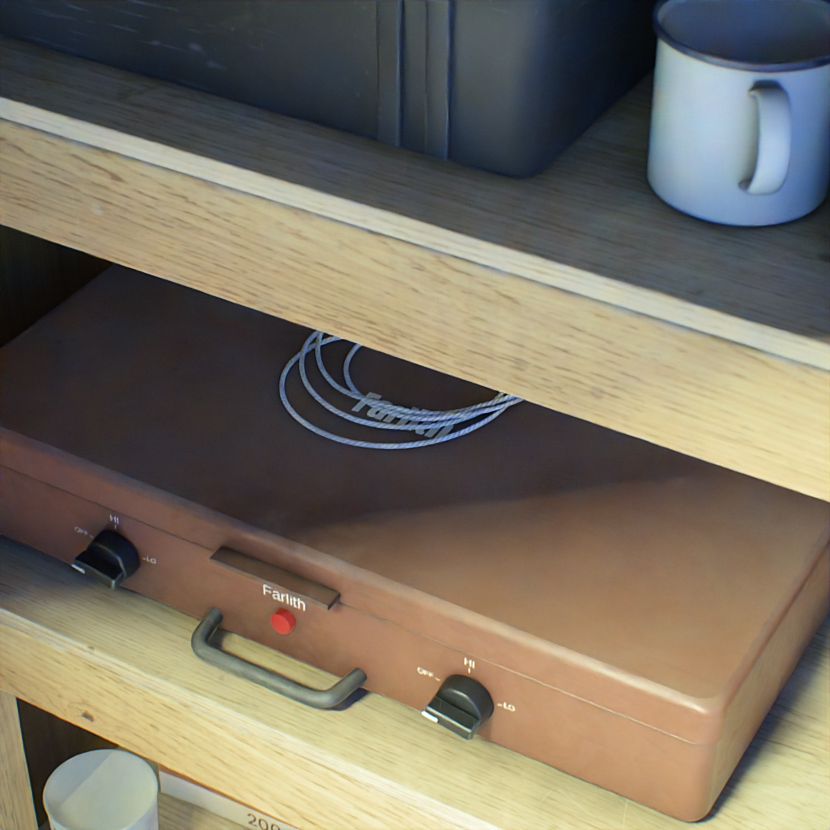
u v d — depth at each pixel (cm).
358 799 106.0
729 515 106.7
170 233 90.1
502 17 79.9
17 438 112.4
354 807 106.6
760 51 84.9
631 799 101.1
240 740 108.9
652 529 105.6
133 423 113.5
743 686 96.7
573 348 81.0
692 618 99.7
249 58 88.6
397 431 112.9
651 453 111.3
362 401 115.3
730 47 85.0
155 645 112.3
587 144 87.6
